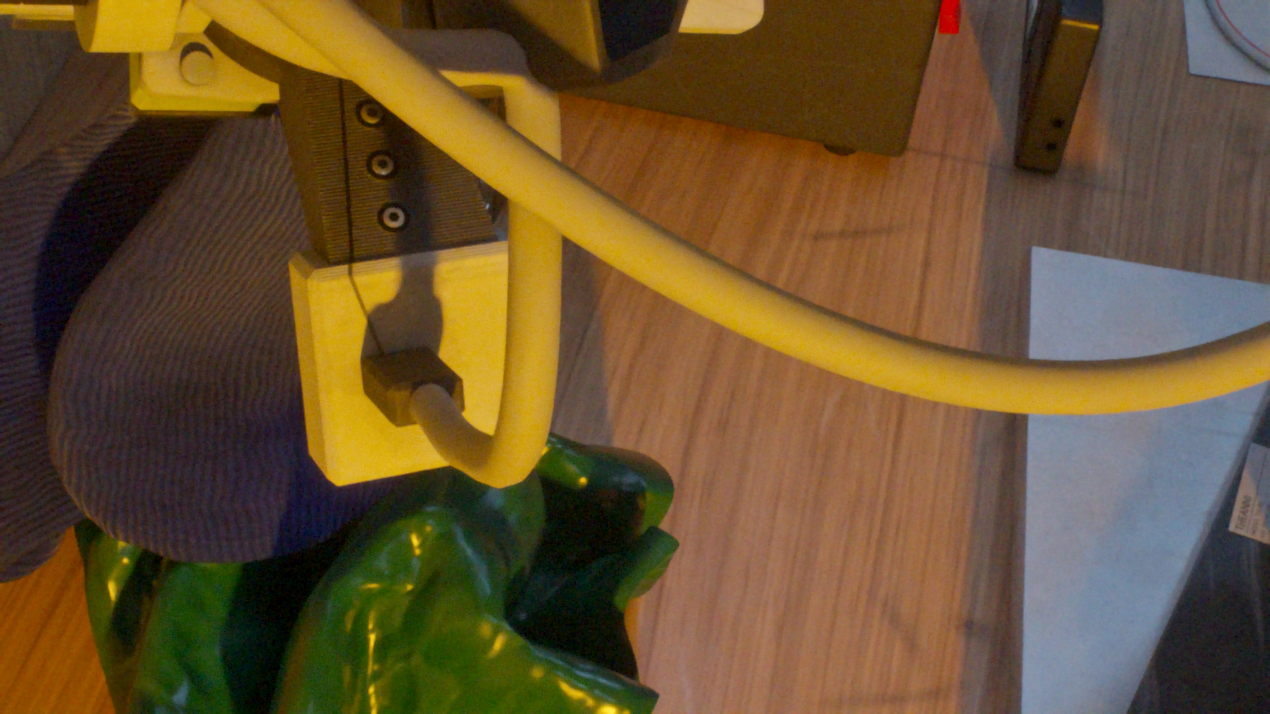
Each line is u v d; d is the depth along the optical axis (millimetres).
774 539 551
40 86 644
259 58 350
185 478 483
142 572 491
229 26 228
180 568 477
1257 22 726
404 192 341
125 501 481
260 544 479
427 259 337
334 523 486
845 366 237
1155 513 554
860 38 620
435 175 344
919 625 536
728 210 637
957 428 584
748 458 570
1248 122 689
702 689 517
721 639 528
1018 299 622
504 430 259
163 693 463
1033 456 564
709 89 644
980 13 717
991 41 706
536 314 251
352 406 338
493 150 228
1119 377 243
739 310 233
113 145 500
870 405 587
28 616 514
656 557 482
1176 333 601
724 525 553
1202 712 500
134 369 488
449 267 338
